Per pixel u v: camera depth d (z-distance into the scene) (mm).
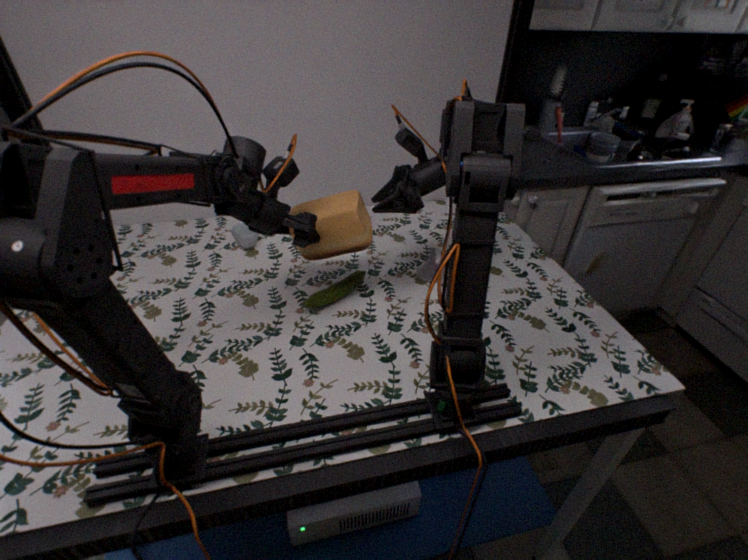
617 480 1505
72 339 381
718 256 1846
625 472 1531
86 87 938
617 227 1703
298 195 1220
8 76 861
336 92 1075
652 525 1382
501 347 809
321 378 731
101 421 646
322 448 600
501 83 1152
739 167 1669
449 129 668
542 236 1656
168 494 559
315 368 749
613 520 1391
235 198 575
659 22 1546
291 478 586
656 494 1468
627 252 1813
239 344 791
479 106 500
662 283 2064
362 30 1004
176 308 869
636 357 800
